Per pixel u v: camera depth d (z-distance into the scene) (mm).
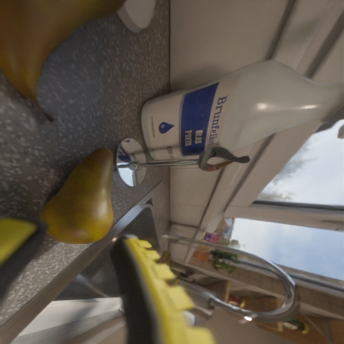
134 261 53
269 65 107
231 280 884
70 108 97
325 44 171
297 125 230
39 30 57
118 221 206
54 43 64
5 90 70
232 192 420
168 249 807
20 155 84
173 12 139
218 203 330
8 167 82
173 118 144
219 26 135
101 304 361
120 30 106
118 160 153
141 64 135
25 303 127
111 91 119
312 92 196
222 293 907
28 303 128
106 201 104
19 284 115
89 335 281
